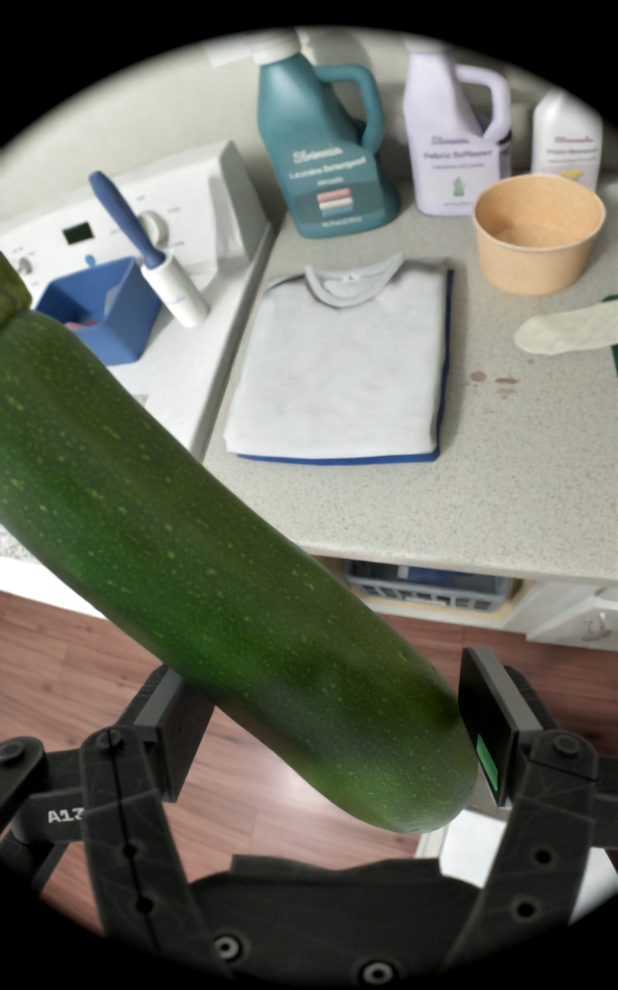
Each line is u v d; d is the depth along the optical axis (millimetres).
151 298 633
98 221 627
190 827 1199
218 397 576
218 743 1276
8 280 65
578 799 62
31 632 1643
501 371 450
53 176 704
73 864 1238
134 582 74
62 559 70
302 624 87
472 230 543
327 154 493
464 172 495
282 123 462
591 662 1077
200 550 77
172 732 89
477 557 386
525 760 78
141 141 633
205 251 627
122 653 1487
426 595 1128
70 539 69
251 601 83
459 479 419
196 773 1258
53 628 1617
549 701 1074
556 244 485
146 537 73
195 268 656
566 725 1040
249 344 524
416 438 405
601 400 406
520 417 425
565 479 389
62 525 68
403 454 419
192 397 559
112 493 69
